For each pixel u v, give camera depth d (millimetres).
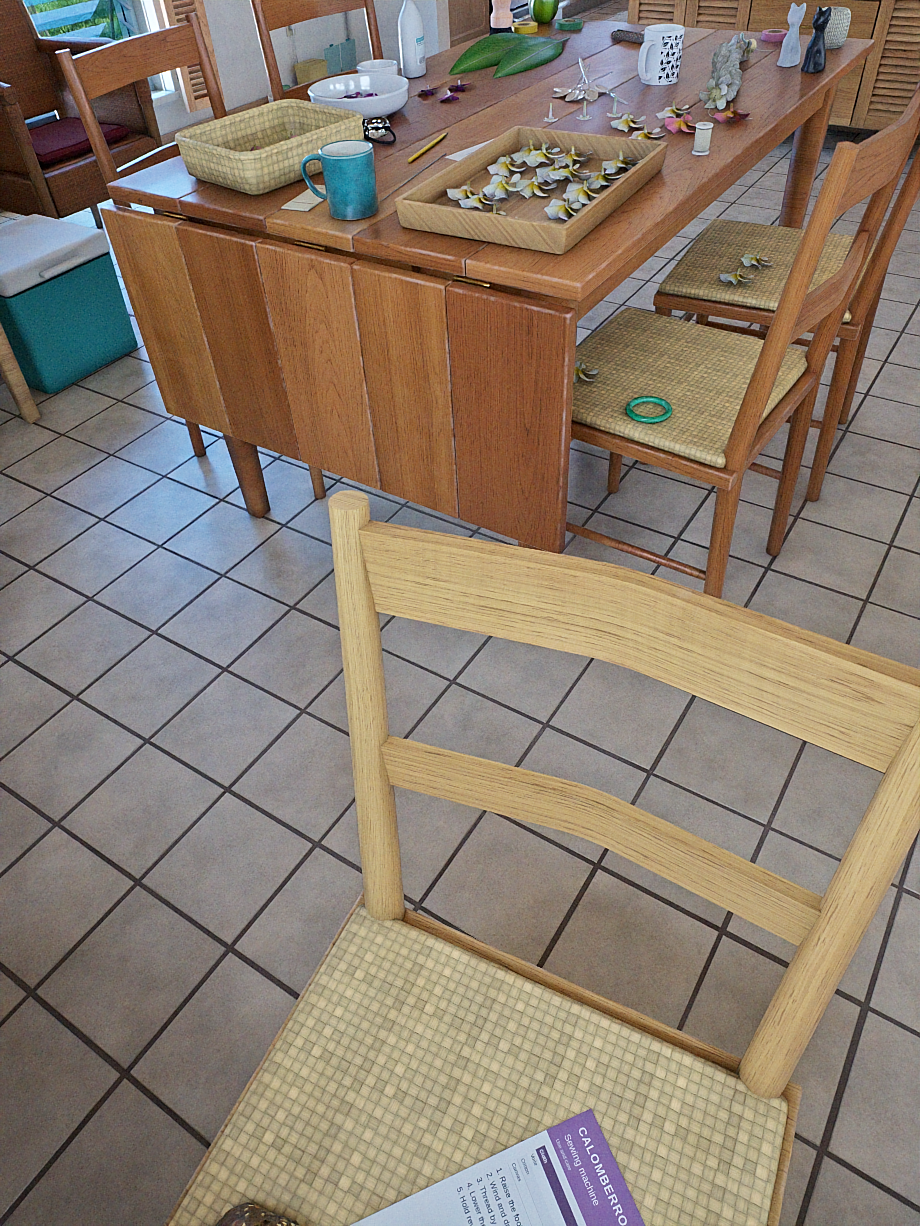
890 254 1557
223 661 1680
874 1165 1026
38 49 2971
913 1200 999
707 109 1643
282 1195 651
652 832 600
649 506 1970
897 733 453
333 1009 749
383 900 786
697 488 2010
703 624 481
